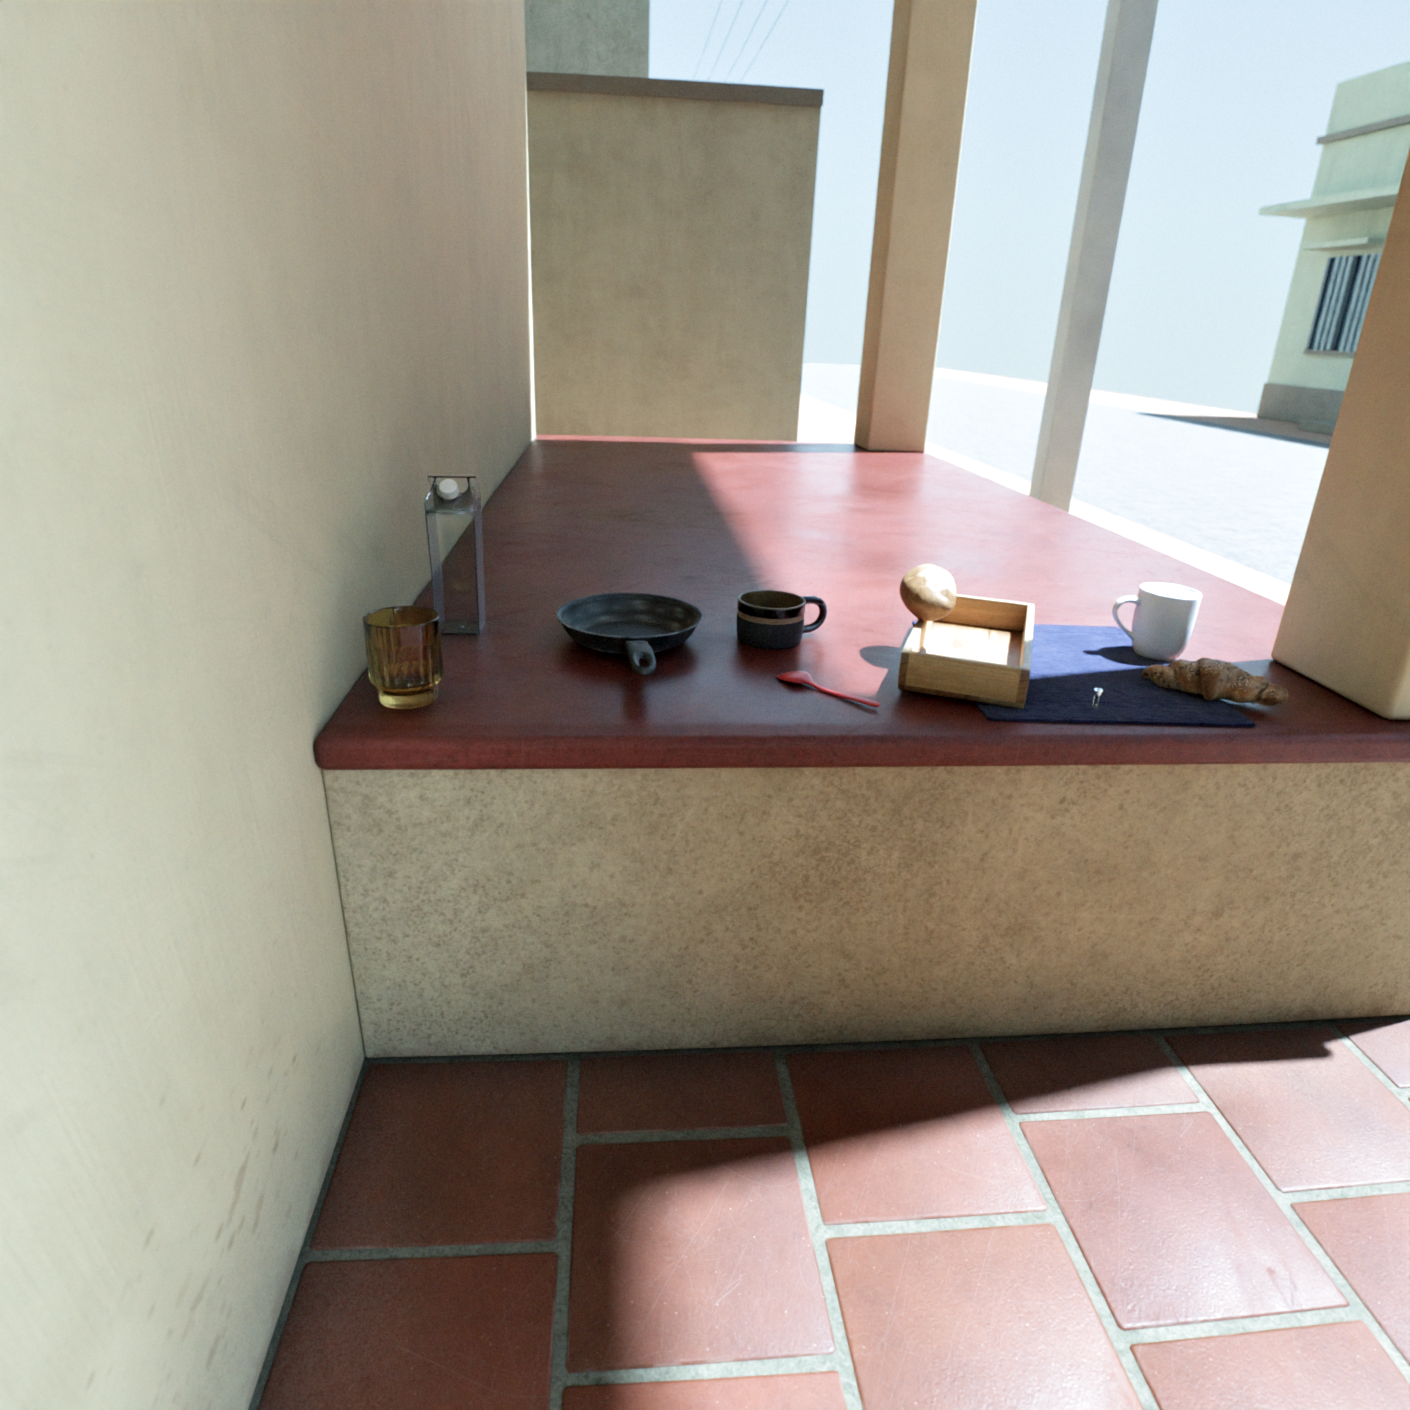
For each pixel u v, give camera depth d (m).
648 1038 1.158
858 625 1.372
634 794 1.017
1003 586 1.622
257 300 0.793
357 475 1.112
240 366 0.759
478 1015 1.121
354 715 0.999
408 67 1.349
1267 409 13.284
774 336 4.677
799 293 4.604
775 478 2.700
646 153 4.299
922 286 3.203
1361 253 11.512
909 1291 0.880
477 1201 0.957
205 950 0.696
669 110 4.235
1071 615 1.467
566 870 1.049
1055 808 1.072
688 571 1.637
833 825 1.055
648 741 0.974
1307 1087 1.140
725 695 1.092
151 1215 0.605
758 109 4.264
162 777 0.631
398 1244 0.907
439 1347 0.813
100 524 0.552
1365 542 1.119
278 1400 0.764
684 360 4.686
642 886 1.066
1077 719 1.052
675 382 4.726
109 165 0.552
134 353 0.588
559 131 4.232
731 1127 1.062
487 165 2.187
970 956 1.150
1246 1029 1.241
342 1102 1.043
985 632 1.315
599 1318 0.845
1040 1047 1.198
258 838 0.803
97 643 0.550
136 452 0.593
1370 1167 1.025
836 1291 0.879
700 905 1.084
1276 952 1.194
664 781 1.014
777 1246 0.921
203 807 0.695
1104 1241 0.935
